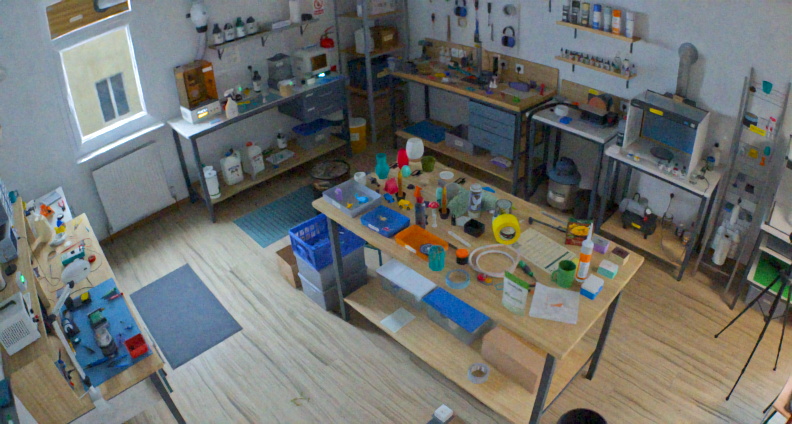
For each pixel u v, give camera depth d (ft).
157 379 6.598
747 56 8.750
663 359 9.038
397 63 14.637
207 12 12.385
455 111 16.958
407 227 8.248
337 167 12.476
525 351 8.090
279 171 15.134
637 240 11.653
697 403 7.979
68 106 10.922
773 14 7.713
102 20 10.811
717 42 9.223
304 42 15.927
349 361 9.726
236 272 12.173
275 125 16.524
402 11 16.163
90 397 5.814
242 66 14.549
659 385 8.516
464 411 8.592
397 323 9.550
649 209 11.221
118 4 10.995
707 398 8.021
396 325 9.507
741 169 10.076
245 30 14.207
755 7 8.007
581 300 6.593
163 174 13.816
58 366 5.824
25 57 9.540
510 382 8.201
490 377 8.331
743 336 9.150
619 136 11.066
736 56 8.985
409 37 16.950
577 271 6.876
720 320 9.674
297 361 9.755
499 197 8.874
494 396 7.986
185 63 13.264
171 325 10.608
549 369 6.352
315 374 9.468
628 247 12.180
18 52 9.319
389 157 16.829
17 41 9.166
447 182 9.385
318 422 8.521
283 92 14.144
